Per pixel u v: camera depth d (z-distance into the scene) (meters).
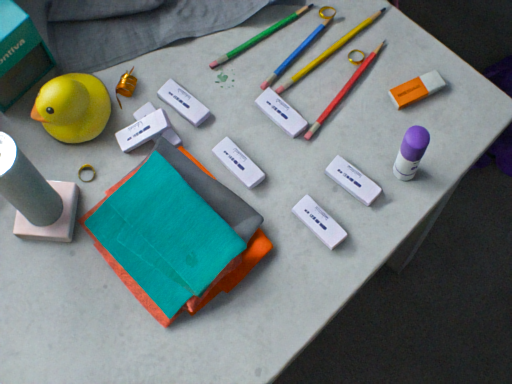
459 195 1.622
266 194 0.860
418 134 0.771
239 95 0.896
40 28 0.931
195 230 0.817
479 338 1.533
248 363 0.806
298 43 0.913
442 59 0.902
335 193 0.858
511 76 1.619
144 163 0.858
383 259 0.835
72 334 0.820
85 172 0.874
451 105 0.885
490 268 1.574
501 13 1.749
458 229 1.601
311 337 0.813
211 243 0.812
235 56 0.911
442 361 1.522
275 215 0.852
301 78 0.900
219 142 0.866
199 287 0.799
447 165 0.863
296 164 0.869
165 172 0.841
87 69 0.910
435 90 0.882
